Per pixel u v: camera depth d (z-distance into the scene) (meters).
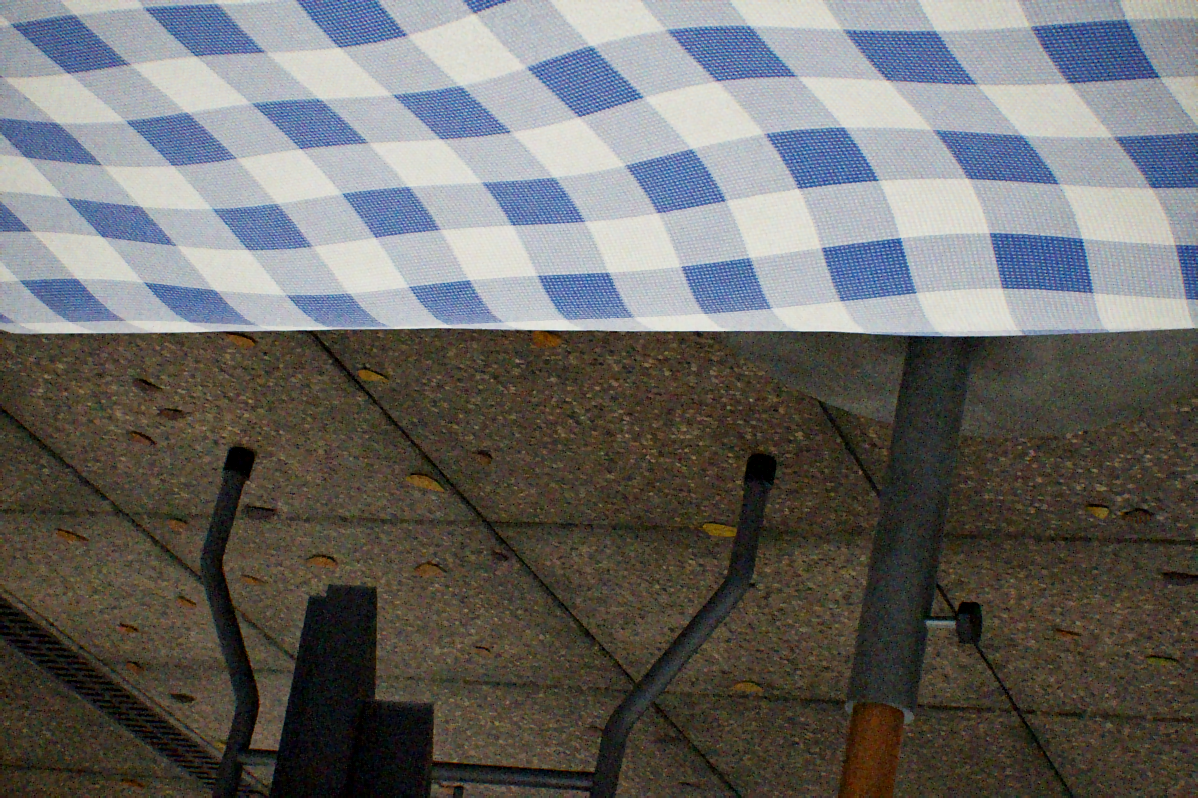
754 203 0.772
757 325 0.833
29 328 0.951
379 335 2.633
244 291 0.893
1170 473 2.549
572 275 0.831
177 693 3.832
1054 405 2.323
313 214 0.840
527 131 0.767
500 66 0.739
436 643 3.413
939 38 0.684
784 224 0.775
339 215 0.837
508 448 2.815
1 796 4.572
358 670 0.268
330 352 2.704
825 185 0.754
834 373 2.353
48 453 3.097
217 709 3.862
